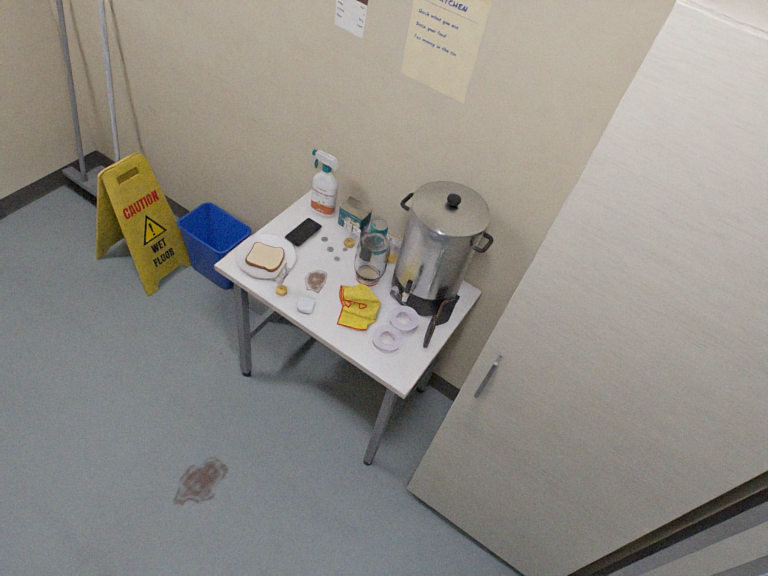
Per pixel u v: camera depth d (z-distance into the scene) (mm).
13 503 1956
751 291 887
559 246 1044
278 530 2044
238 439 2232
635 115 823
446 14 1427
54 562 1866
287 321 2625
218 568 1935
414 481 2054
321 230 2015
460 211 1587
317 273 1886
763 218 810
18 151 2619
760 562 1248
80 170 2785
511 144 1551
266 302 1789
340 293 1845
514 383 1370
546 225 1650
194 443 2193
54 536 1913
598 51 1277
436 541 2113
